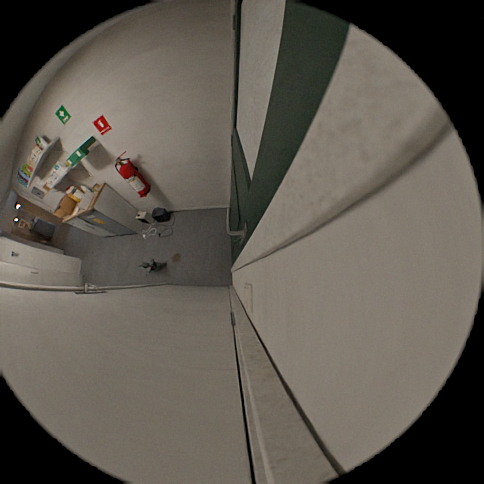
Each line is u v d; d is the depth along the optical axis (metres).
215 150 0.749
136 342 0.131
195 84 0.246
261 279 0.188
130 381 0.051
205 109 0.415
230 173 0.909
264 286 0.170
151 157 0.711
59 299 0.132
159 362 0.100
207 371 0.098
